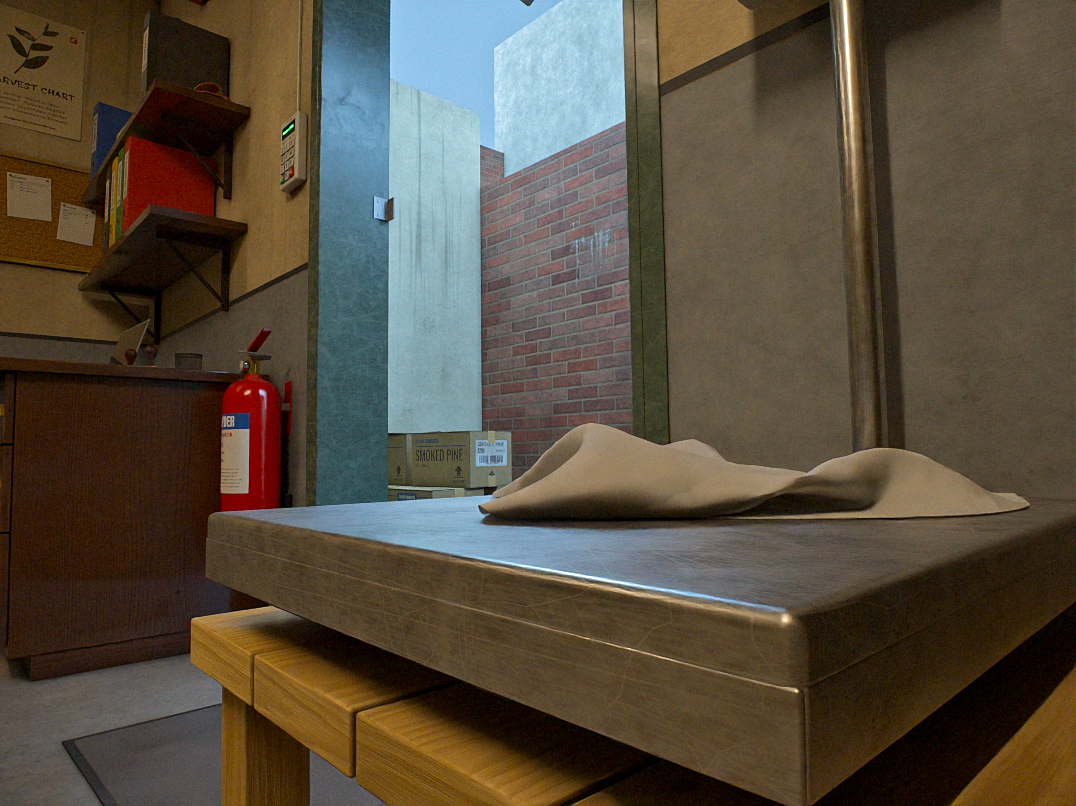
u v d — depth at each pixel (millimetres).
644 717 175
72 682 1544
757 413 828
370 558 281
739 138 859
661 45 957
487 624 224
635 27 989
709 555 231
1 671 1623
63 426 1619
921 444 690
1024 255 630
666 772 228
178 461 1785
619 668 182
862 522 328
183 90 2044
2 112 2735
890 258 719
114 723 1303
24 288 2757
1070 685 302
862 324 654
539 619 206
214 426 1851
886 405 656
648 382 948
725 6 881
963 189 670
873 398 647
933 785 215
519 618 213
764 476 361
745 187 851
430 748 250
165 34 2208
